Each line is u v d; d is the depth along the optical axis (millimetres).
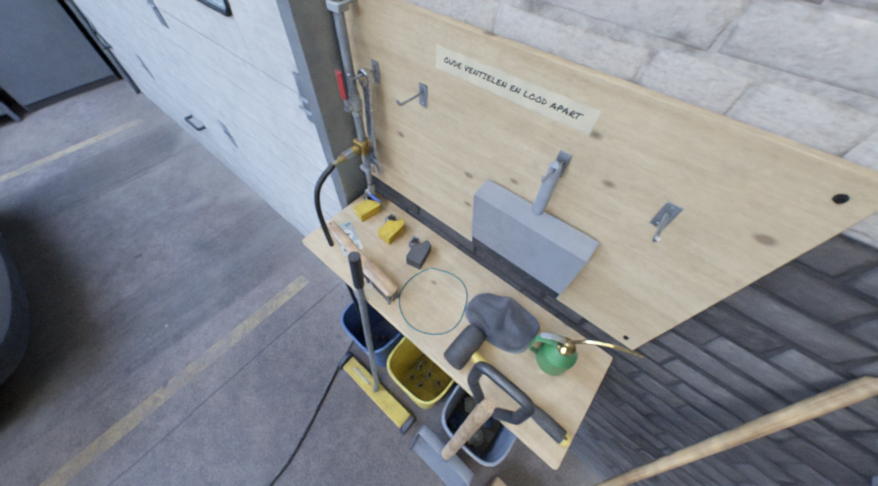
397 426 1499
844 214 343
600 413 1029
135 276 1942
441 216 897
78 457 1416
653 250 521
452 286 905
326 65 745
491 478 1389
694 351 618
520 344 778
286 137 1203
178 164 2522
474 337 763
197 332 1746
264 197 2229
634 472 771
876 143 312
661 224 449
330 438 1468
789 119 340
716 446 603
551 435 680
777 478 678
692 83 375
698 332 584
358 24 652
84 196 2315
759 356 536
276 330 1758
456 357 738
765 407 588
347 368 1588
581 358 793
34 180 2402
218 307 1832
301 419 1511
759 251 419
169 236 2117
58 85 2920
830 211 349
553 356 716
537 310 866
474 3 488
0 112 2706
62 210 2236
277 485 1367
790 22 300
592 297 688
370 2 596
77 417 1505
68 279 1925
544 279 706
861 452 520
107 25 2189
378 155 922
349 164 985
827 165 329
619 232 543
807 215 364
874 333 406
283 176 1566
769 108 345
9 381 1592
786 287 442
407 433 1483
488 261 915
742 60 339
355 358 1676
